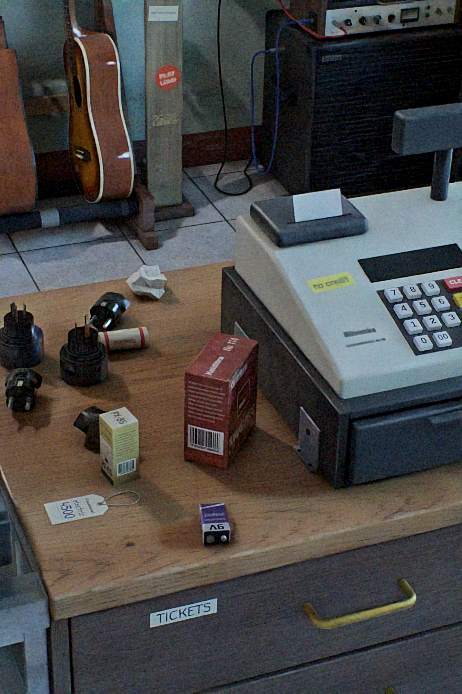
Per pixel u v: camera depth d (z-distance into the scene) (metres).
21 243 3.866
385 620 1.506
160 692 1.433
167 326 1.728
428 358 1.441
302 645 1.477
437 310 1.491
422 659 1.561
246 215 1.607
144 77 4.127
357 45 3.863
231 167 4.336
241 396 1.470
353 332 1.455
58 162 4.160
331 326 1.458
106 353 1.609
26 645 1.339
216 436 1.459
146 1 3.680
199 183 4.230
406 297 1.502
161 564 1.343
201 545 1.369
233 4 4.116
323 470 1.462
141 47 4.076
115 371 1.636
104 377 1.620
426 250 1.560
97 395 1.592
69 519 1.398
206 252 3.846
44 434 1.524
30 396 1.547
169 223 3.993
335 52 3.865
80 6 3.947
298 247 1.542
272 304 1.547
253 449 1.509
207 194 4.165
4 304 1.765
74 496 1.431
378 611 1.441
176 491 1.442
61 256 3.806
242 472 1.473
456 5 3.944
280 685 1.495
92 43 3.695
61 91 4.052
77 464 1.478
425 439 1.439
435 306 1.493
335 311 1.474
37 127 4.080
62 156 4.155
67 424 1.541
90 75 3.678
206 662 1.436
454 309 1.498
